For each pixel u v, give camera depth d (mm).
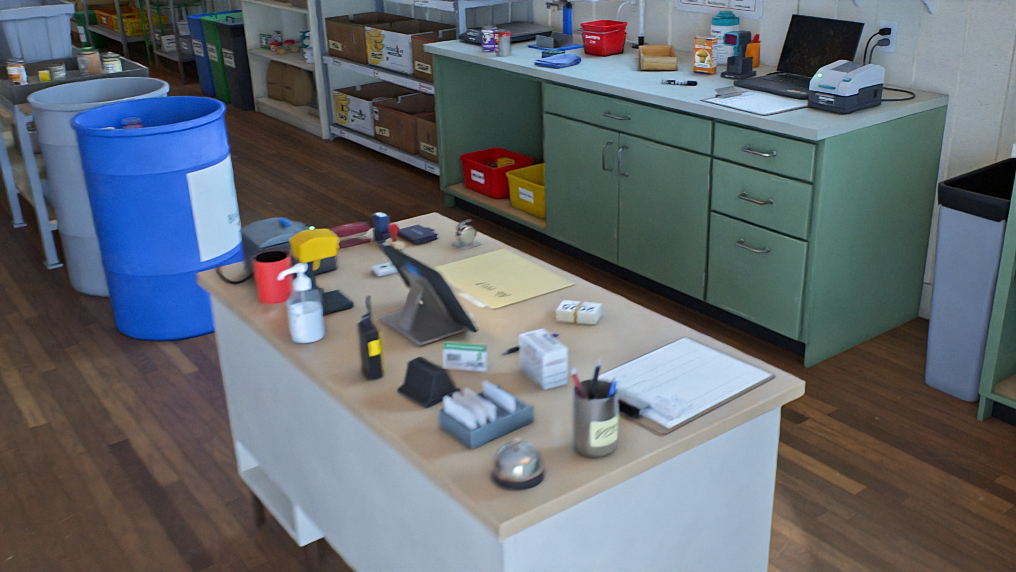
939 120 3467
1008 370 3082
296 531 2390
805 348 3426
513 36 4738
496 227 4897
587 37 4389
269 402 2282
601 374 1873
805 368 3439
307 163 6103
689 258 3731
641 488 1665
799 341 3508
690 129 3555
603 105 3910
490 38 4536
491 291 2257
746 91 3603
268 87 7439
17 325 4004
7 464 3044
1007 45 3267
